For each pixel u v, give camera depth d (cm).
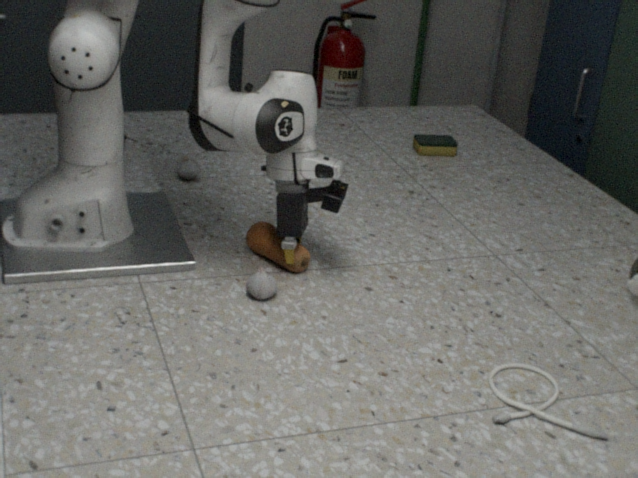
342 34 285.1
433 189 202.5
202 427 120.4
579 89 234.0
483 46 316.1
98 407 122.4
